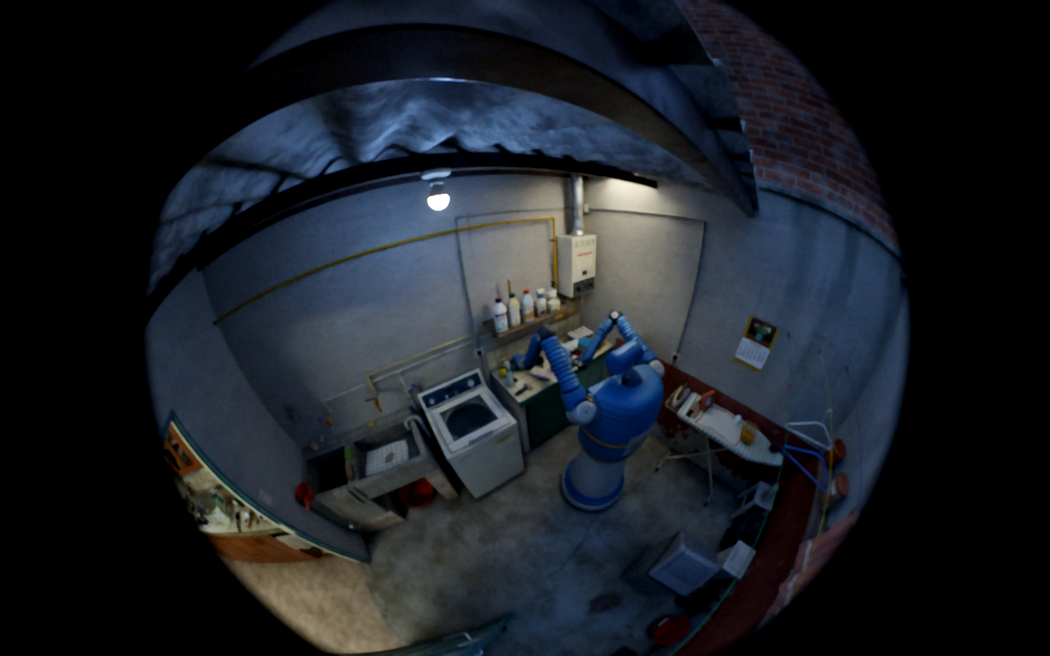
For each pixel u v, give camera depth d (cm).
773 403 102.8
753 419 119.2
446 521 154.3
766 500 84.7
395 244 121.5
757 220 87.5
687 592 45.2
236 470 35.0
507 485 190.2
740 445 108.5
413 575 101.1
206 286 42.3
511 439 163.2
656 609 61.2
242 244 58.4
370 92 11.3
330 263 100.6
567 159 88.3
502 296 190.0
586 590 94.4
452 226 143.4
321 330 112.7
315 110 12.5
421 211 127.1
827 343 59.9
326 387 124.2
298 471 97.2
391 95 15.1
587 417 104.3
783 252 78.9
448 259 151.2
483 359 203.0
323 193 43.7
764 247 89.9
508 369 182.8
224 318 59.0
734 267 113.4
